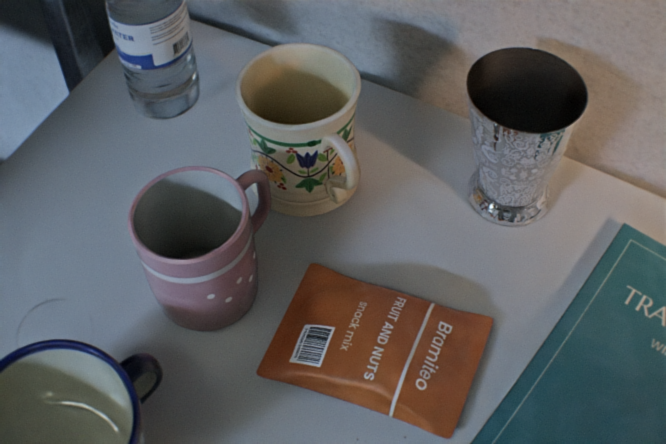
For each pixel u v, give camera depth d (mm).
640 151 686
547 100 647
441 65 737
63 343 548
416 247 666
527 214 669
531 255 658
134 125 754
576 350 598
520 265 653
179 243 650
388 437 574
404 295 618
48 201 706
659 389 575
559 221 676
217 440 576
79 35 857
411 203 691
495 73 639
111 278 658
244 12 816
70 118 763
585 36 633
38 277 660
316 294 630
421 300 616
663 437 553
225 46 811
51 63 1074
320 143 625
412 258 660
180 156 730
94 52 891
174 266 554
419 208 688
